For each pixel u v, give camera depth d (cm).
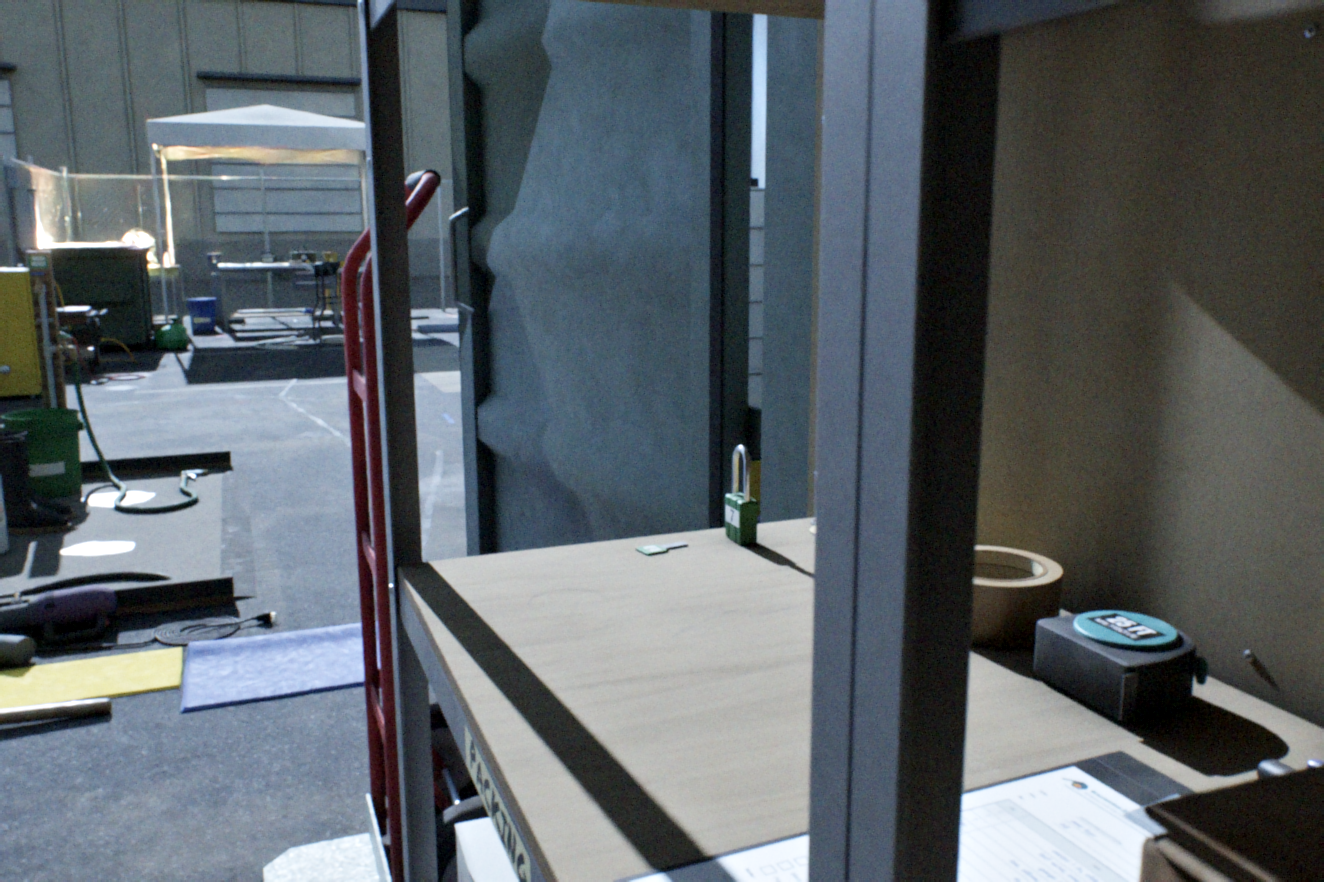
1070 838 54.5
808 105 125.1
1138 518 81.6
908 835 25.0
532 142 212.2
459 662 77.8
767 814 57.6
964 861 52.5
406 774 104.4
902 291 21.1
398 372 99.3
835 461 23.9
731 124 145.0
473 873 97.1
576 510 209.8
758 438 152.3
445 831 176.8
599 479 191.3
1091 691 69.4
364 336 166.9
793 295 131.7
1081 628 71.5
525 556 102.8
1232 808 22.0
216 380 862.3
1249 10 69.8
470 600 90.7
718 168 145.9
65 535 426.5
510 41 208.9
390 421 99.8
